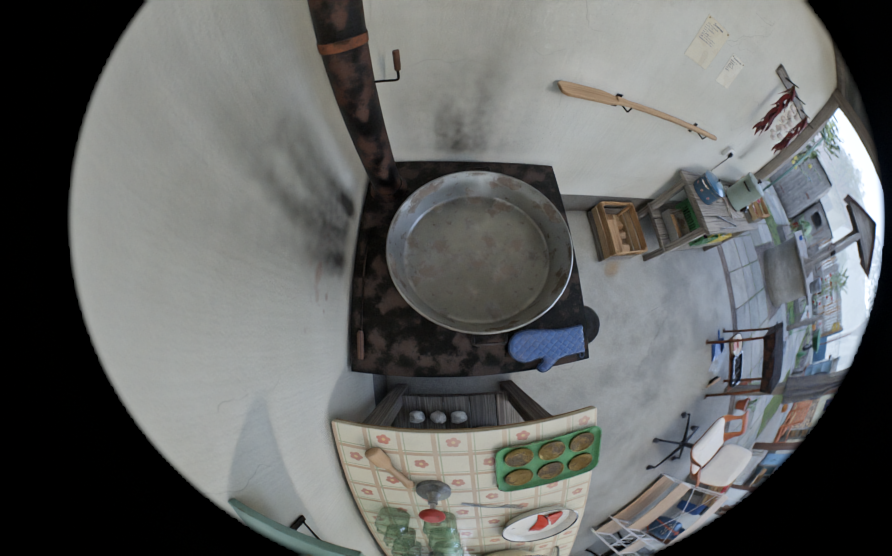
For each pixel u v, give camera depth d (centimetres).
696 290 147.6
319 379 44.7
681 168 116.4
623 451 79.2
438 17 47.0
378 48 54.2
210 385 11.4
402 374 65.4
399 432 39.8
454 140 98.5
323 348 52.3
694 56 45.6
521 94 76.3
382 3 39.7
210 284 19.5
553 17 46.5
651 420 91.7
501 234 94.6
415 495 26.6
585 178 130.0
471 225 95.1
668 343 124.5
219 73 15.7
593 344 124.8
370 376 83.3
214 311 19.0
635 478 58.5
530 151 107.5
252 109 27.3
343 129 71.8
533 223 98.4
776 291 135.2
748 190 85.6
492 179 93.3
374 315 74.4
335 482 22.5
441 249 89.0
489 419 83.5
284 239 42.8
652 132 90.0
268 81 29.1
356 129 59.3
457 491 29.3
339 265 72.4
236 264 26.6
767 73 31.1
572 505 23.1
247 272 29.4
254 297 30.1
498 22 49.5
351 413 54.4
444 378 109.5
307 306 49.3
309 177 53.3
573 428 42.9
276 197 39.5
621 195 150.7
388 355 68.2
